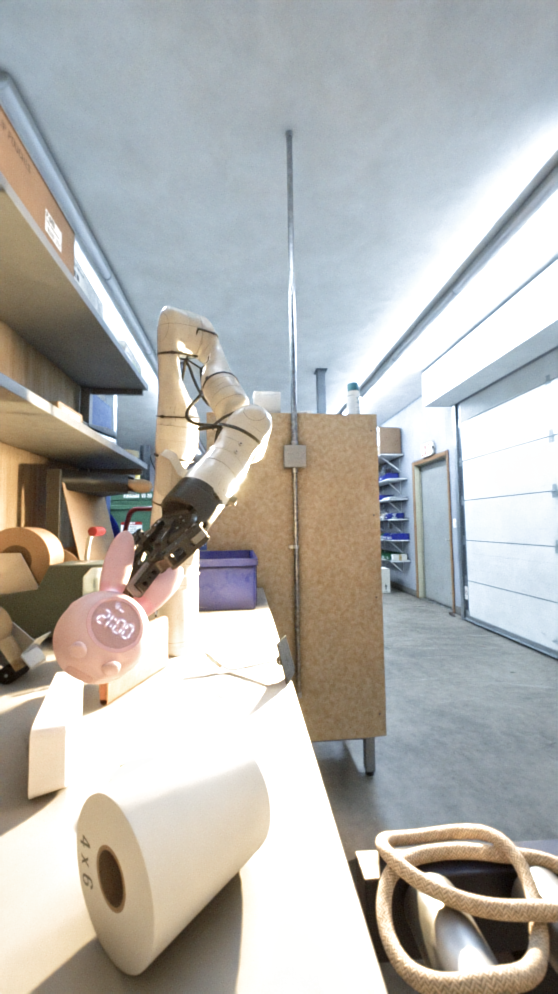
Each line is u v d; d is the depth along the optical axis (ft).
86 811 0.890
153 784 0.874
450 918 0.918
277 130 5.884
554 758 5.995
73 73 5.107
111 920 0.805
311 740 5.434
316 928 0.860
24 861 1.044
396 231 7.961
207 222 7.653
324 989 0.747
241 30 4.687
